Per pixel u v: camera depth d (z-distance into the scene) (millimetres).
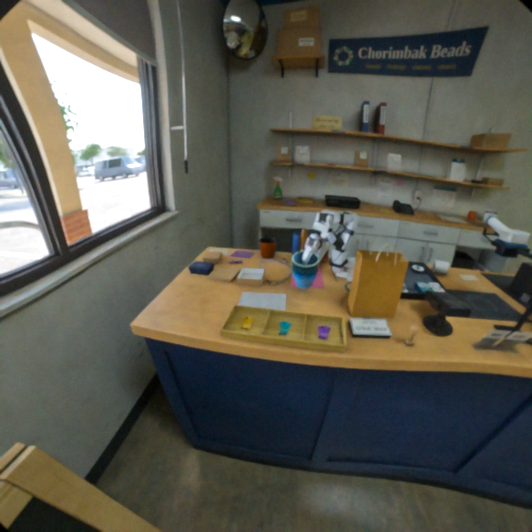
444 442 768
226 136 2359
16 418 644
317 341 642
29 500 368
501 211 2149
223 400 841
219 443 1019
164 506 882
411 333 597
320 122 1988
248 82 2114
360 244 2215
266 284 922
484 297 808
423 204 2324
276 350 622
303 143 2313
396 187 2316
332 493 940
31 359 678
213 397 845
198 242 2047
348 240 892
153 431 1208
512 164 1950
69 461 819
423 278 953
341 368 651
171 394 879
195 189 1878
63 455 794
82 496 440
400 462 878
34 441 696
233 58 2020
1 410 609
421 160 2126
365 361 588
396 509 874
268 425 870
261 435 919
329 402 729
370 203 2448
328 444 855
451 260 2086
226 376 771
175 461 1065
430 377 617
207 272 971
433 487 937
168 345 742
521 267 797
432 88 1819
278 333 673
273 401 789
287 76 2031
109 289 1072
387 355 587
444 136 1982
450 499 900
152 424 1248
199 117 1734
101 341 1020
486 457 748
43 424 720
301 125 2234
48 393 735
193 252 1973
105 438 1004
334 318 709
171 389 861
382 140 2141
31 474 374
